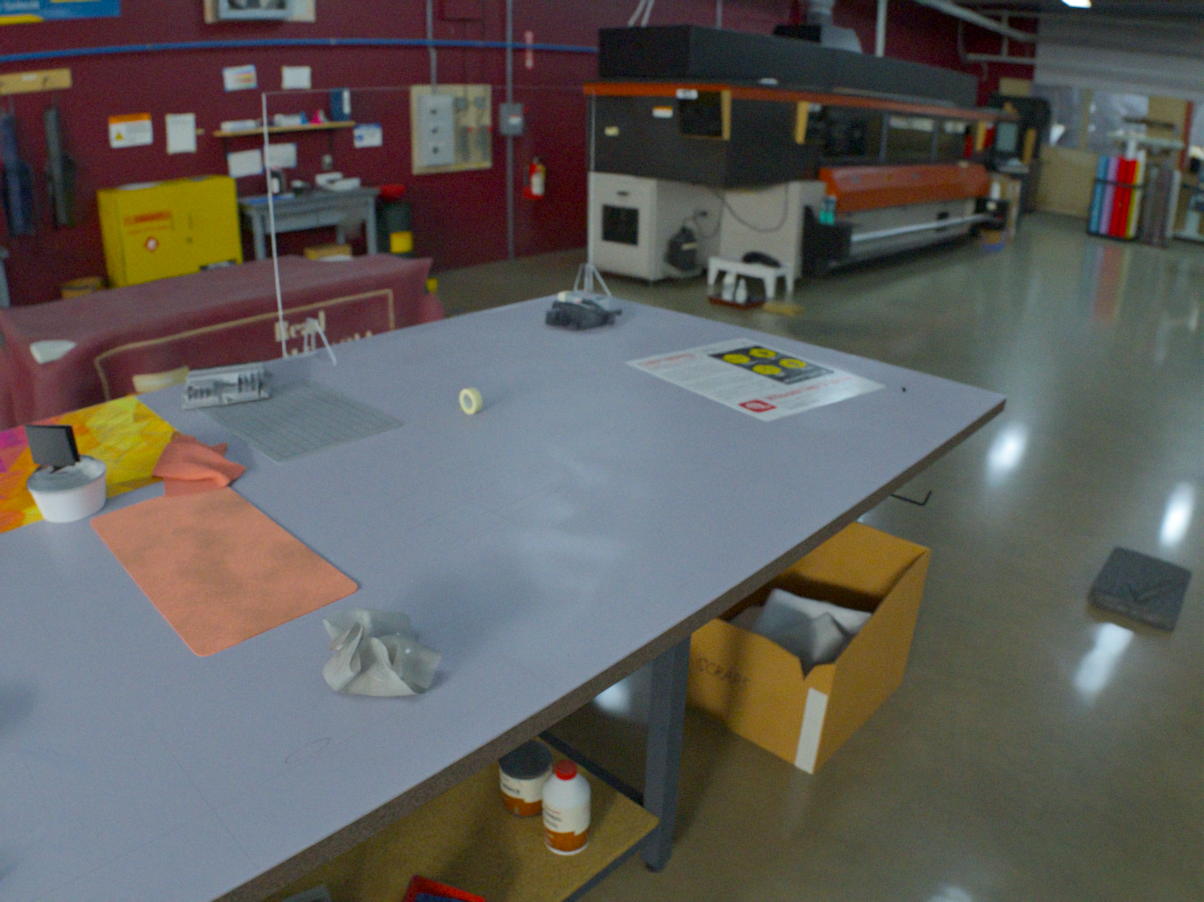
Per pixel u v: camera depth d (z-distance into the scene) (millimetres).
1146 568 2865
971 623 2680
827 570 2478
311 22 6067
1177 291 8377
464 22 7055
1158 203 11536
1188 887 1622
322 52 6224
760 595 2636
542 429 1798
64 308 3484
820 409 1938
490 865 1567
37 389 2944
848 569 2424
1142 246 11626
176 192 5340
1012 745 2132
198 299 3608
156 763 861
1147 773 1985
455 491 1520
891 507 3465
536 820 1682
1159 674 2374
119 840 753
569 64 8091
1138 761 2030
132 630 1089
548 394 2000
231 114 5861
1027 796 1952
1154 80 12741
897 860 1794
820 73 7547
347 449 1686
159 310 3429
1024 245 10605
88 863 719
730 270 7202
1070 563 3026
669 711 1575
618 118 6852
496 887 1517
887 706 2309
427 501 1481
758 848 1847
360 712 968
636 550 1338
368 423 1811
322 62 6253
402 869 1545
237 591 1192
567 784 1545
